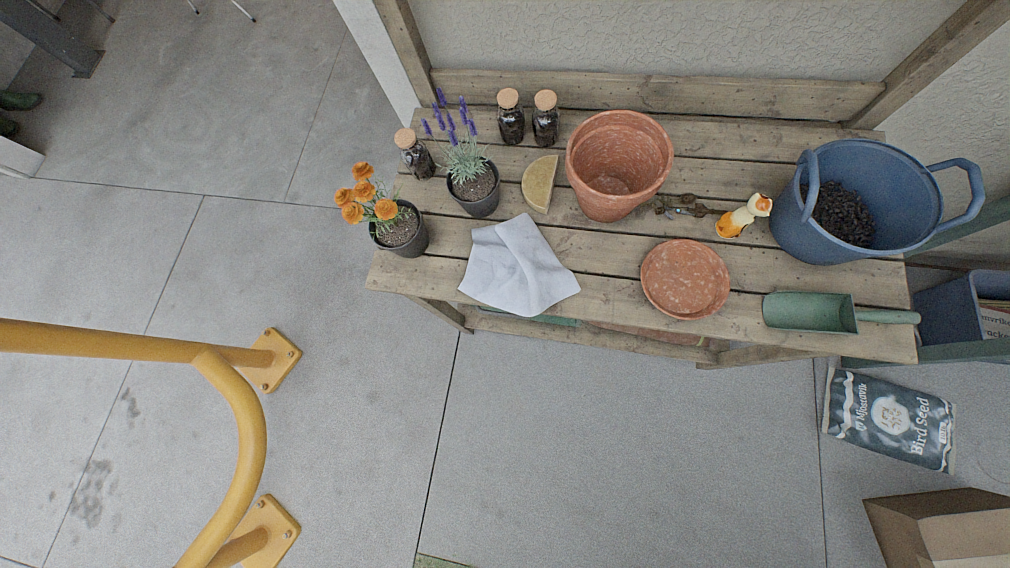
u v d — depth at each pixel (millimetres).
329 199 1918
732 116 902
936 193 597
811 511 1287
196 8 2513
